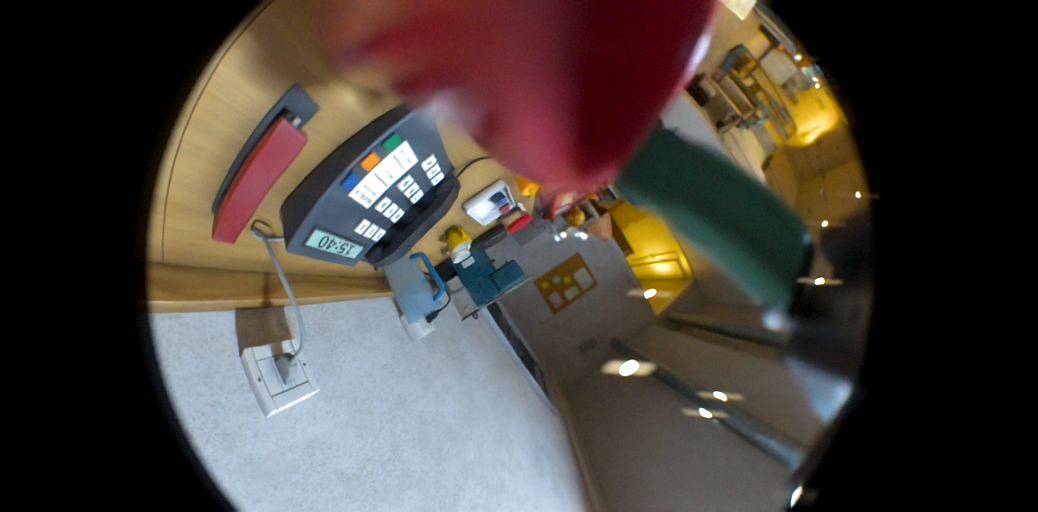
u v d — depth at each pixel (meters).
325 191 0.139
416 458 0.272
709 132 1.366
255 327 0.137
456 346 0.791
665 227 3.166
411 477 0.225
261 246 0.143
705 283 2.745
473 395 0.651
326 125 0.115
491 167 0.384
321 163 0.146
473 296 0.737
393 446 0.252
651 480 0.771
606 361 2.879
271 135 0.054
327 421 0.176
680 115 1.588
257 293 0.147
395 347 0.459
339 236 0.192
